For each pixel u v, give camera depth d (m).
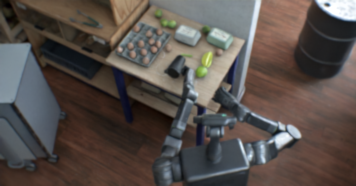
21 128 2.426
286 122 3.046
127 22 2.526
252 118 1.894
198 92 2.259
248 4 2.265
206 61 2.323
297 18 3.714
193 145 2.940
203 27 2.496
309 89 3.227
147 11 2.655
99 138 2.982
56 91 3.244
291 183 2.751
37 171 2.823
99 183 2.769
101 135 2.997
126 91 2.731
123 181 2.777
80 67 3.054
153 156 2.890
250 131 3.003
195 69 2.358
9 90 2.190
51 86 3.275
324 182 2.749
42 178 2.791
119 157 2.888
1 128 2.217
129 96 2.793
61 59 3.129
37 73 2.550
